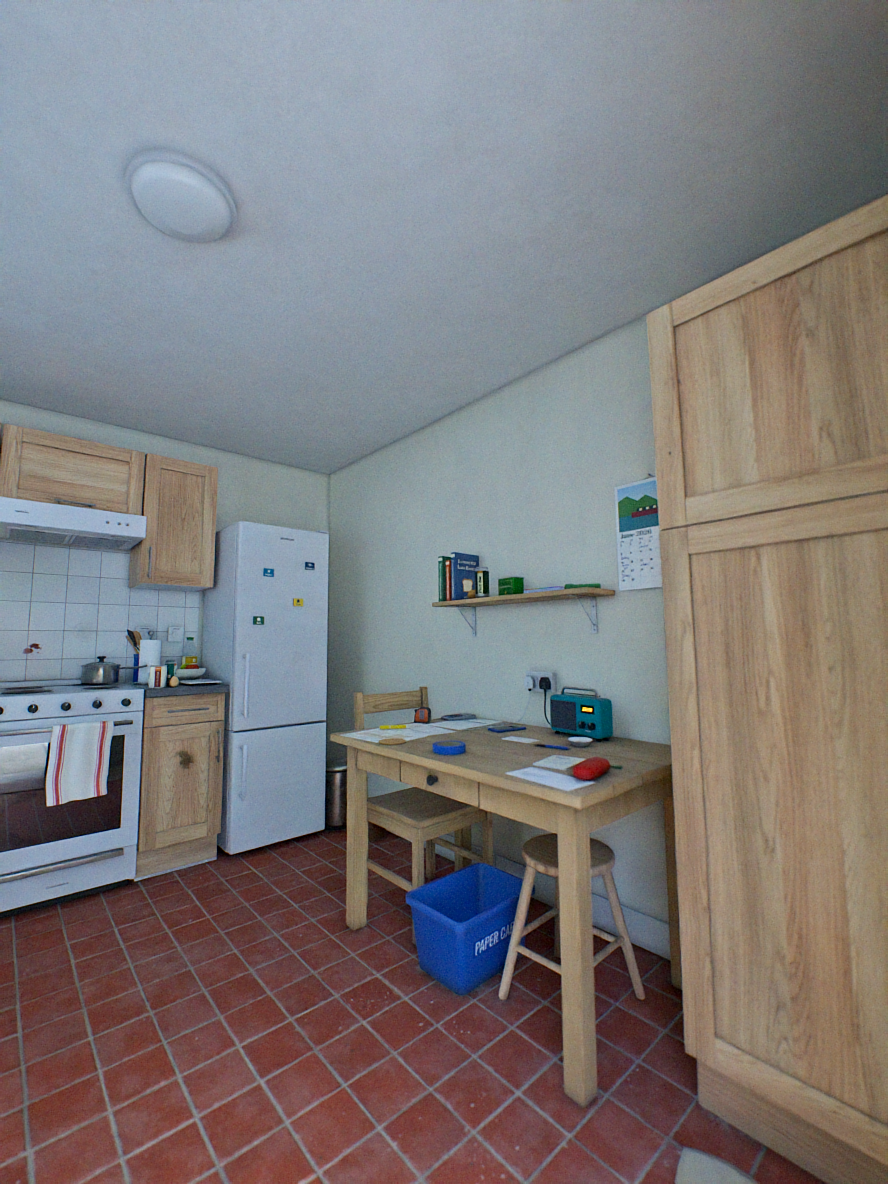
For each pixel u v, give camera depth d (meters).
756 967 1.083
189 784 2.532
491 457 2.591
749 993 1.089
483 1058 1.350
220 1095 1.238
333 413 2.834
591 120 1.237
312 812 2.900
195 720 2.570
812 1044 0.999
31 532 2.421
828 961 0.990
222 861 2.609
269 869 2.516
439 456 2.904
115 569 2.883
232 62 1.100
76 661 2.724
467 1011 1.526
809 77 1.135
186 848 2.547
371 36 1.056
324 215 1.513
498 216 1.524
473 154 1.325
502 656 2.449
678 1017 1.490
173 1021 1.487
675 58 1.100
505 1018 1.495
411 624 2.999
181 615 3.094
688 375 1.278
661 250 1.661
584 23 1.035
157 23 1.024
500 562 2.498
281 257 1.677
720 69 1.121
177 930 1.972
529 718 2.304
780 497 1.102
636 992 1.572
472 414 2.718
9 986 1.635
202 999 1.582
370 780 3.214
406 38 1.061
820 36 1.054
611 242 1.627
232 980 1.676
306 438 3.175
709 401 1.235
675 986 1.617
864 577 0.990
